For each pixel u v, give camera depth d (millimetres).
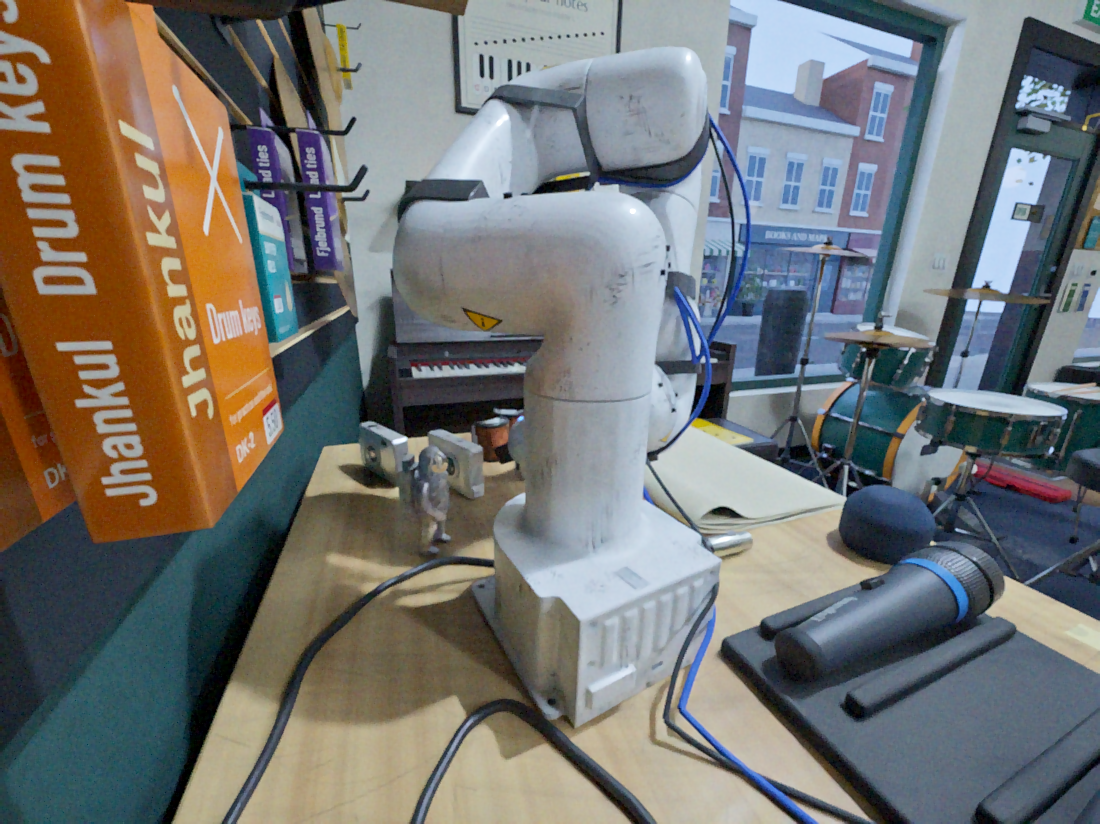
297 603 329
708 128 357
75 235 71
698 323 360
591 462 246
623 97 320
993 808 183
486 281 236
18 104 65
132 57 77
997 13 2259
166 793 242
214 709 307
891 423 1992
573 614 220
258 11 94
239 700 251
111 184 71
